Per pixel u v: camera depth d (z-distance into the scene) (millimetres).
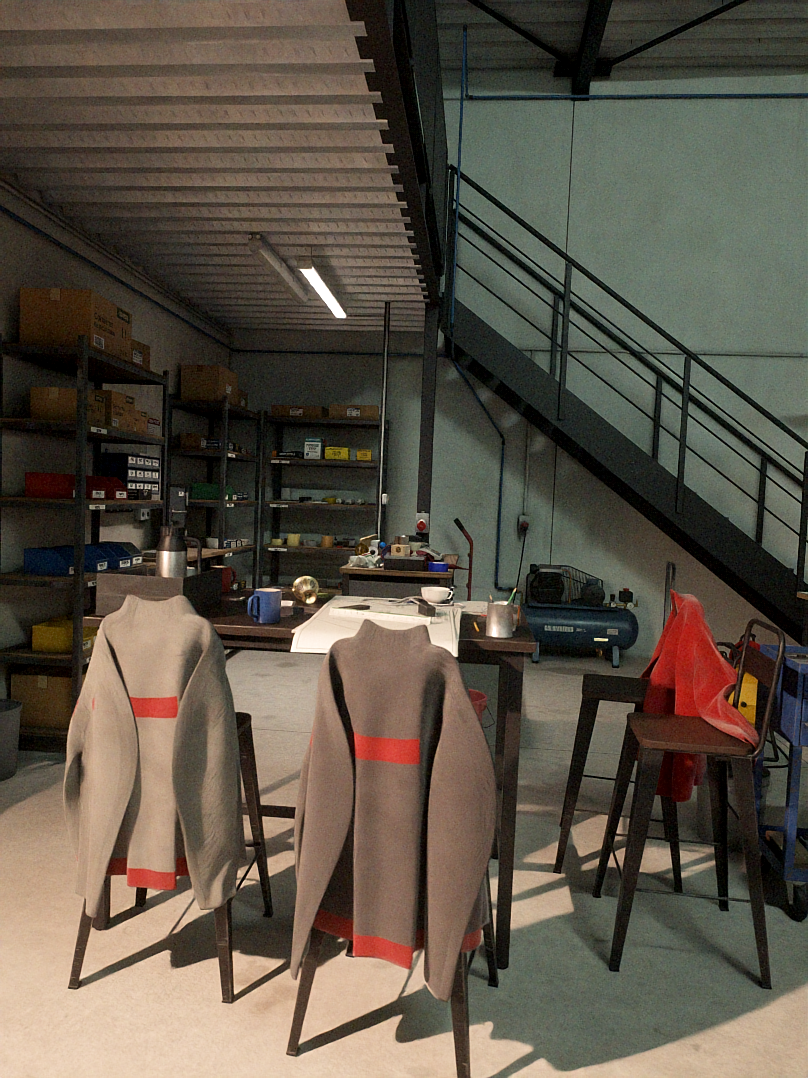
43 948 2205
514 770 2158
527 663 6425
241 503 6180
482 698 4132
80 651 3726
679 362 6715
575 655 6855
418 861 1657
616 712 5002
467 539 6315
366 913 1677
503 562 6947
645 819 2223
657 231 6677
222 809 1954
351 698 1707
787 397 6645
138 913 2407
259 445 6596
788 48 6268
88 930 2038
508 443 6889
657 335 6721
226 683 2029
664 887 2711
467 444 6924
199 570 2666
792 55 6417
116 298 4869
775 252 6594
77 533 3684
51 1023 1900
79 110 3114
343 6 2386
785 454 6670
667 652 2745
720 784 2522
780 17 5881
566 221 6745
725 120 6579
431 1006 2022
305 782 1797
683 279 6677
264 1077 1753
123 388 5021
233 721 2031
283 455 6687
